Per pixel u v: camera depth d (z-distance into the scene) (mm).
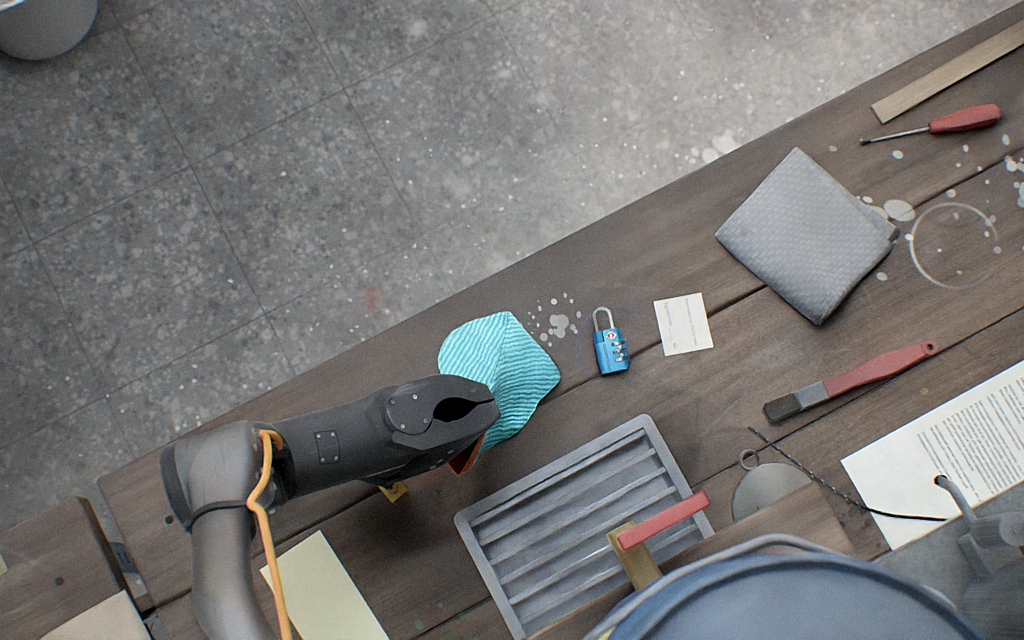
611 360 1333
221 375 2234
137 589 2164
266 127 2321
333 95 2333
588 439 1331
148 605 1973
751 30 2358
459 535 1312
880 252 1360
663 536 1307
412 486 1322
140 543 1310
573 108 2329
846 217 1367
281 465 1073
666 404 1338
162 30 2357
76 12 2274
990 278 1364
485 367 1340
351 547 1310
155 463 1326
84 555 1327
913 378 1343
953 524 1037
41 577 1323
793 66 2345
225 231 2284
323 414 1099
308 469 1065
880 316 1356
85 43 2352
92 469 2203
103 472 2202
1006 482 1321
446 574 1305
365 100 2331
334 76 2340
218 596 846
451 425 1139
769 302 1359
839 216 1367
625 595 972
